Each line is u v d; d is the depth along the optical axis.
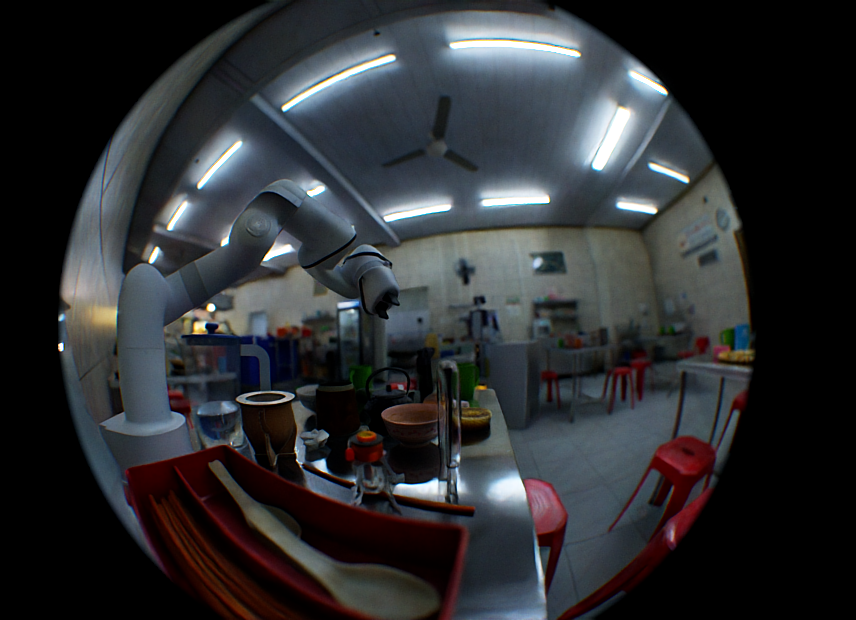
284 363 3.291
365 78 1.187
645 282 3.171
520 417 1.844
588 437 1.308
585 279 3.761
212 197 2.316
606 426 1.363
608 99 0.778
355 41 0.733
